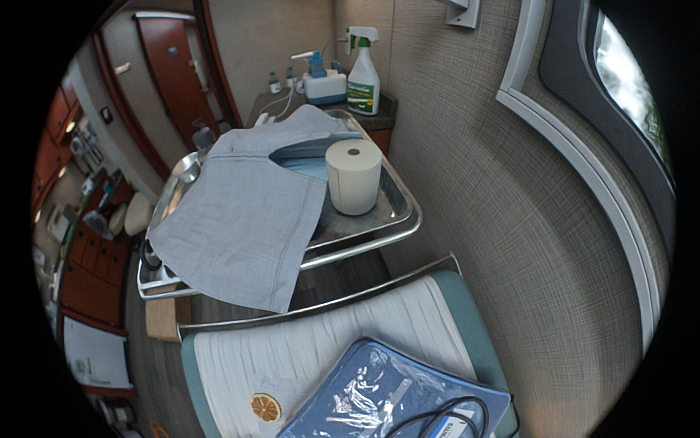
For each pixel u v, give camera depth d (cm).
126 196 82.3
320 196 20.7
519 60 9.5
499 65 14.3
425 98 33.8
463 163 30.7
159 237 17.0
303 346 23.2
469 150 28.1
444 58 23.1
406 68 34.6
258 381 18.7
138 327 63.0
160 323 61.8
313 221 19.6
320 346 23.4
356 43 51.1
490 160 24.1
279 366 20.9
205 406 12.9
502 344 24.9
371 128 49.9
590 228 8.8
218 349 20.8
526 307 19.9
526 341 18.5
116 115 31.7
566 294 12.1
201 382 16.0
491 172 24.7
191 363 17.9
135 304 74.4
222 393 15.8
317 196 20.7
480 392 12.5
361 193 19.0
